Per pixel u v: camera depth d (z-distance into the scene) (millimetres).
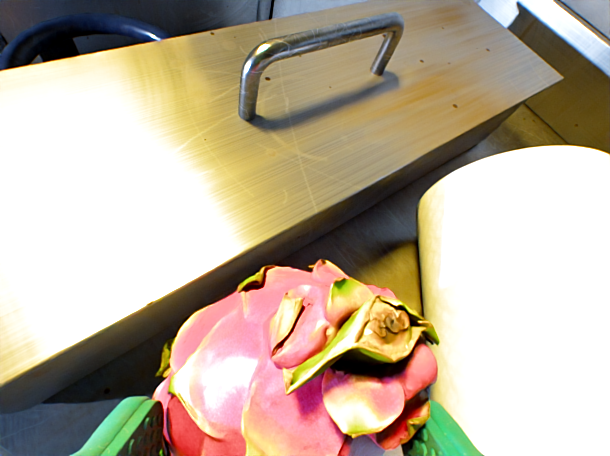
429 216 208
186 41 190
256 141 168
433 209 204
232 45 198
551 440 118
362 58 223
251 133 170
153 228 135
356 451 74
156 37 436
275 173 162
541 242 148
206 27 678
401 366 66
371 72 218
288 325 73
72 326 113
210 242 138
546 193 158
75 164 140
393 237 266
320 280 85
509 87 250
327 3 604
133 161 147
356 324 56
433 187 210
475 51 263
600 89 341
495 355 142
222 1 652
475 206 176
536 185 161
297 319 75
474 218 174
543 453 118
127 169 144
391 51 202
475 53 261
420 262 218
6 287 113
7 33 492
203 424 79
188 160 154
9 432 160
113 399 175
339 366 69
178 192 145
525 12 362
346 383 66
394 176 222
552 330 132
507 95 244
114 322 116
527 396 128
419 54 242
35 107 148
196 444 86
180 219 139
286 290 88
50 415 166
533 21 360
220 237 140
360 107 199
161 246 132
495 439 131
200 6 634
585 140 370
